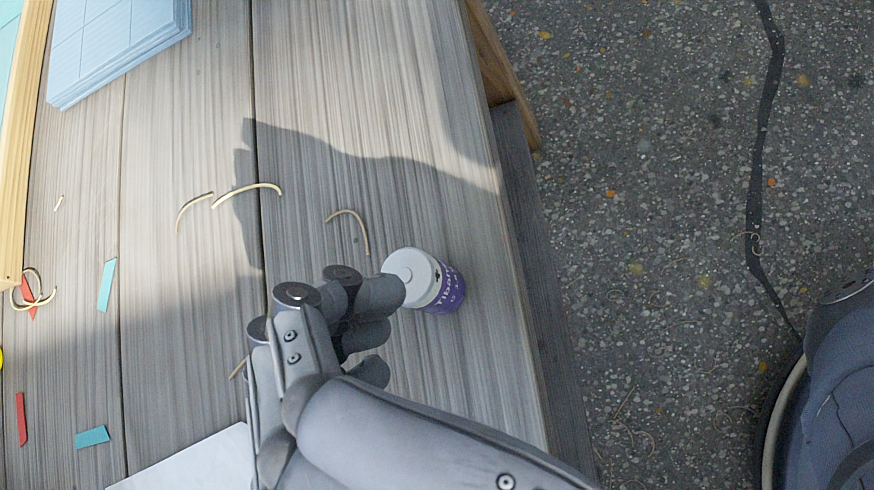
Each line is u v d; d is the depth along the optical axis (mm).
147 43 393
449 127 303
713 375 926
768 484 710
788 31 992
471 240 285
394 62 326
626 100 1083
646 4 1108
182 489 314
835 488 164
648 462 933
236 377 319
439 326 282
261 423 136
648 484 924
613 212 1048
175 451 325
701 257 974
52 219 416
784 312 903
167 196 370
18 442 383
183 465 315
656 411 946
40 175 436
